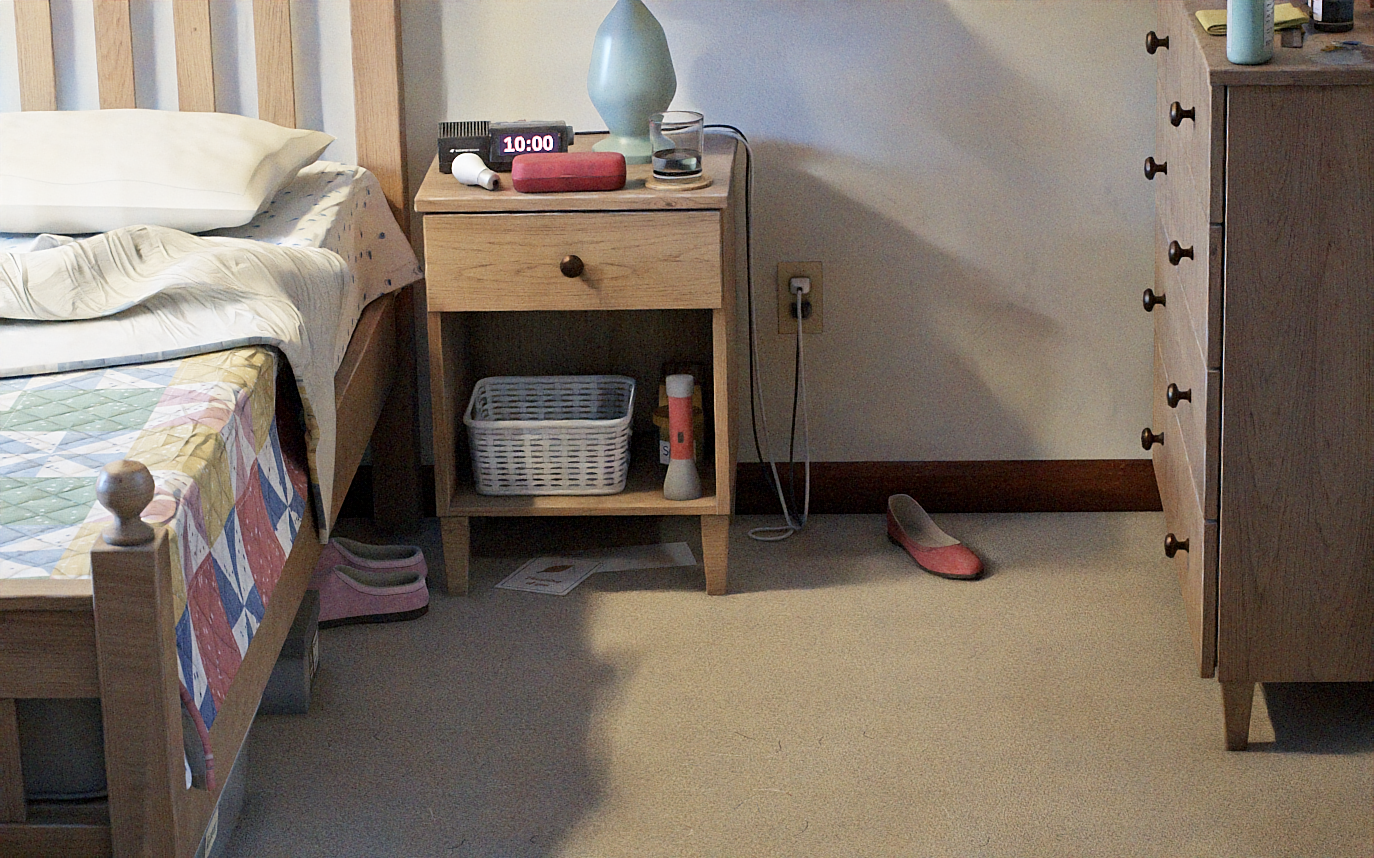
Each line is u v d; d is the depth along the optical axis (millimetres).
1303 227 4786
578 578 5721
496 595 5664
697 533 5913
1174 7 5306
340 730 5163
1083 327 5887
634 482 5700
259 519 4555
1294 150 4757
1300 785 4897
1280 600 4937
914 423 5947
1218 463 4892
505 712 5212
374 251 5737
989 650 5394
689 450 5603
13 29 5829
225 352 4719
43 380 4644
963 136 5806
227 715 4330
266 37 5749
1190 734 5073
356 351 5488
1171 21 5366
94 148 5346
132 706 3863
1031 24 5749
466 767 5027
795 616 5547
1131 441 5939
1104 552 5781
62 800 4019
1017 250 5856
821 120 5810
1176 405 5088
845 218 5854
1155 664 5324
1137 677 5278
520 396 5832
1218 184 4779
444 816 4871
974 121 5798
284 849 4782
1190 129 5053
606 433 5606
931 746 5057
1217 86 4742
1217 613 4964
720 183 5477
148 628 3836
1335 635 4948
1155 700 5194
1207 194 4796
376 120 5752
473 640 5484
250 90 5839
